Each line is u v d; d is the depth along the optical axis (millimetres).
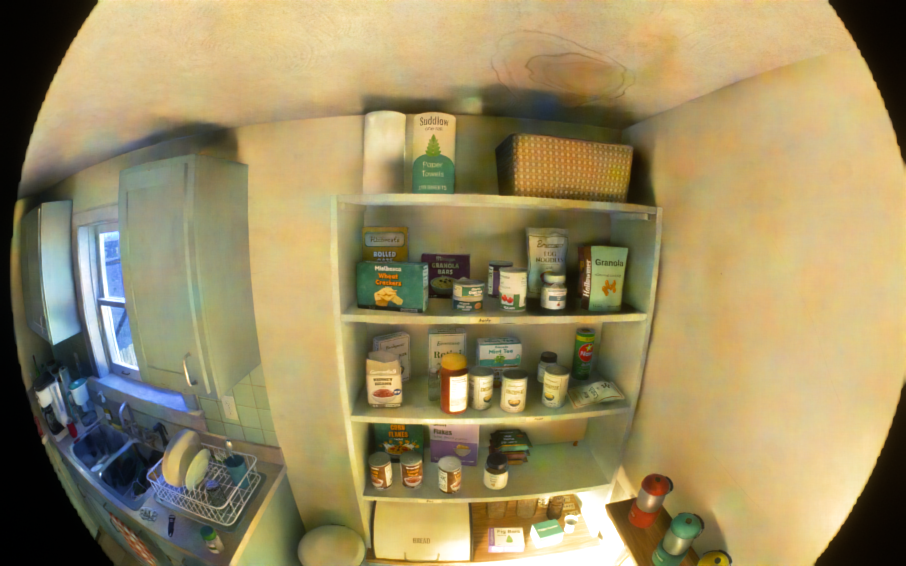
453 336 1048
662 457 787
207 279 837
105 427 1016
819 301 361
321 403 1190
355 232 967
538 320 862
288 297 1117
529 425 1221
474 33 523
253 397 1171
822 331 348
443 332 1054
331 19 446
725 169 604
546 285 952
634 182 1023
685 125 730
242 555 748
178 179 721
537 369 1183
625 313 887
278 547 1007
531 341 1163
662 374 850
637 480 890
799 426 362
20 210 564
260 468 1160
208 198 822
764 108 452
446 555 944
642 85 669
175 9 278
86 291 1067
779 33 278
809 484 284
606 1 377
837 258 319
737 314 580
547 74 689
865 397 212
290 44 509
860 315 259
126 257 741
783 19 237
